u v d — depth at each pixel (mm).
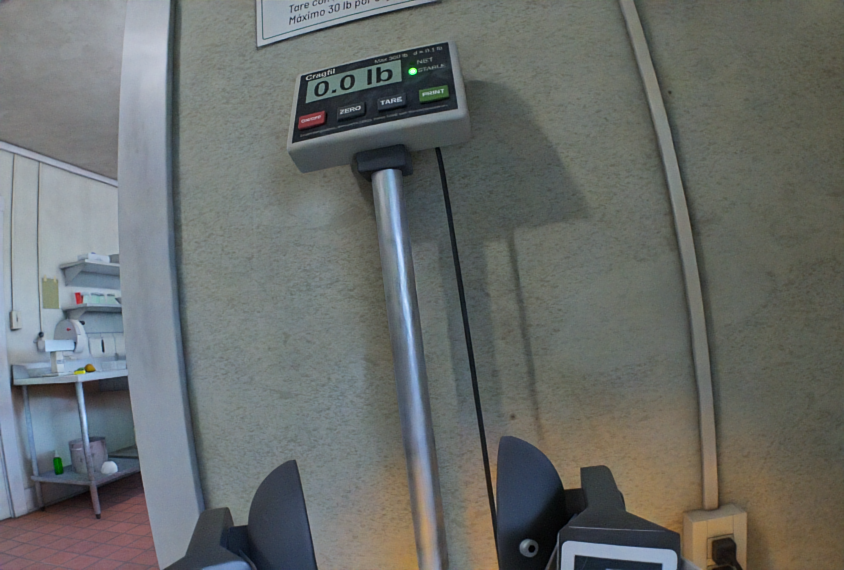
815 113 544
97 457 2877
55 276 3277
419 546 552
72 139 3081
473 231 640
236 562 72
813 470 522
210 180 730
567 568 70
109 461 2876
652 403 579
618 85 608
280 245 697
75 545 2170
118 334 3887
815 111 544
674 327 578
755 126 564
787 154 553
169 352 706
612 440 587
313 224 688
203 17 757
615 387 591
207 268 721
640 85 602
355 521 652
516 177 632
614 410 589
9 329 2815
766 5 563
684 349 574
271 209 703
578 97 619
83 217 3623
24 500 2656
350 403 662
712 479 543
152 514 702
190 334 722
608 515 73
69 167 3463
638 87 602
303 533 86
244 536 96
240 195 716
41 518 2572
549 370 610
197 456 710
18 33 1867
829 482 515
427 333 646
